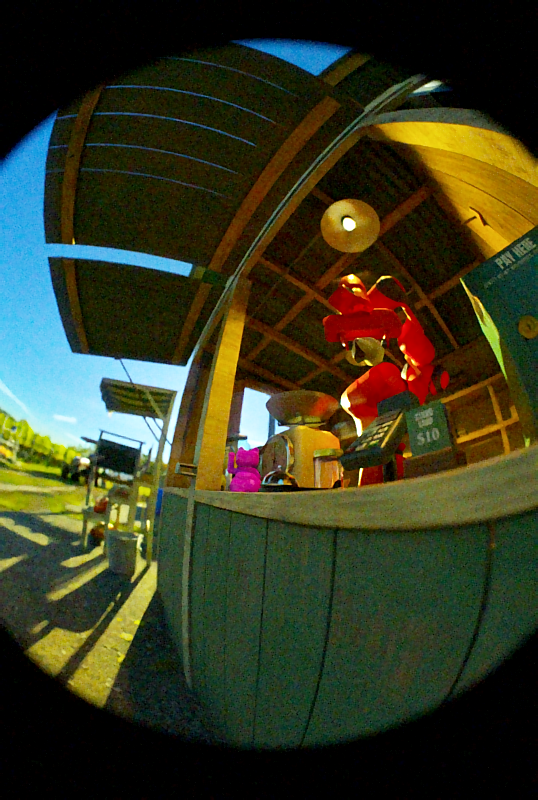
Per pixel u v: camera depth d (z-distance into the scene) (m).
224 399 0.831
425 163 0.337
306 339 2.068
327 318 0.544
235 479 0.601
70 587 0.640
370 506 0.155
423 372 0.728
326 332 0.518
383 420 0.387
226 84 0.189
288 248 1.325
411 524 0.119
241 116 0.339
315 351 2.194
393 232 1.038
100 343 1.412
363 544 0.157
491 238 0.358
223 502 0.418
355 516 0.164
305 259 1.381
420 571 0.104
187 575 0.517
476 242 0.517
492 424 1.180
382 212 0.948
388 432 0.314
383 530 0.148
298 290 1.615
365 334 0.507
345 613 0.133
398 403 0.422
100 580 0.929
